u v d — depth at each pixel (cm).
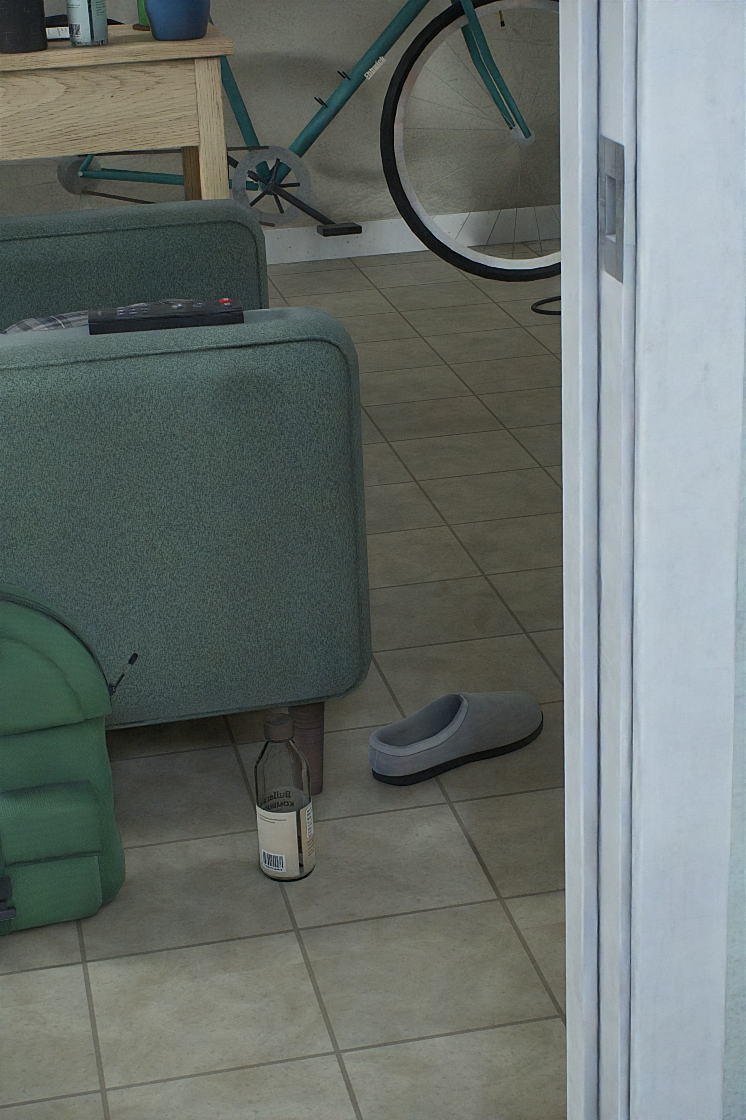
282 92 493.1
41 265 273.7
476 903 219.3
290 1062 193.8
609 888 116.8
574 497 110.6
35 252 273.5
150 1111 187.7
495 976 206.0
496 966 207.7
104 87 291.7
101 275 275.9
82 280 275.5
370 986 205.3
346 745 256.0
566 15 102.0
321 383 220.0
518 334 434.9
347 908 219.5
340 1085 190.1
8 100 289.5
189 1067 193.8
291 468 222.4
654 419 103.3
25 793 210.2
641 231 99.8
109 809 216.8
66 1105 189.1
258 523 223.8
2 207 489.0
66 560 220.9
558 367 410.1
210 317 219.2
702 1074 119.3
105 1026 200.8
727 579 107.6
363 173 504.6
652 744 110.3
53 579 221.5
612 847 115.2
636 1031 117.3
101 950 213.8
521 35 500.5
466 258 472.6
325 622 230.1
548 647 281.5
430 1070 191.7
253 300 282.9
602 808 116.3
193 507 221.4
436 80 500.0
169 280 278.6
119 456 217.6
